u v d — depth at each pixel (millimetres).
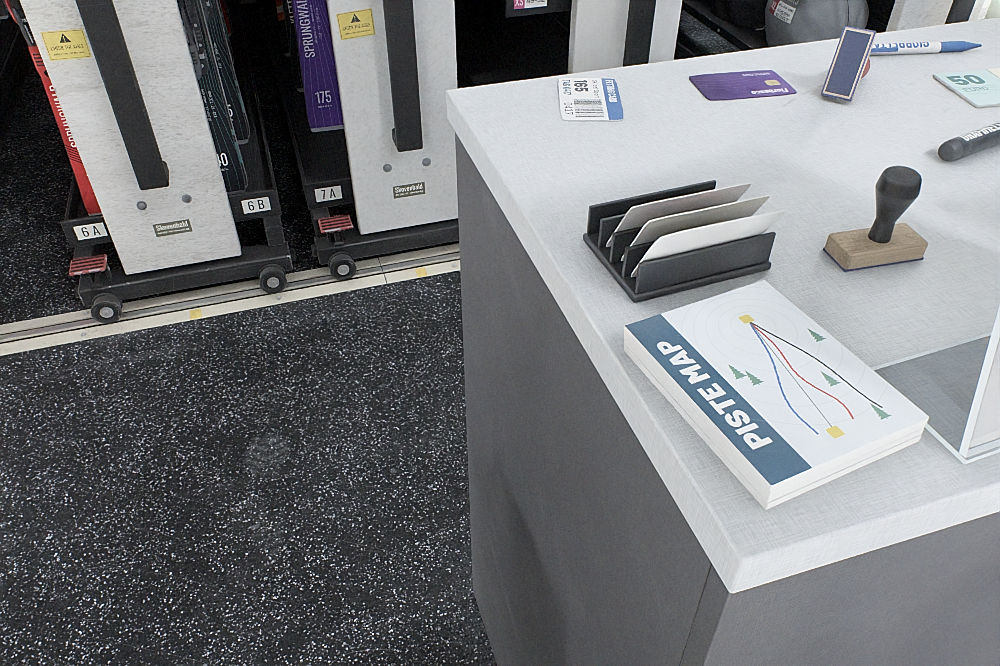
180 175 1631
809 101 697
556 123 665
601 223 503
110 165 1574
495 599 1052
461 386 1601
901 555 405
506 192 589
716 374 407
